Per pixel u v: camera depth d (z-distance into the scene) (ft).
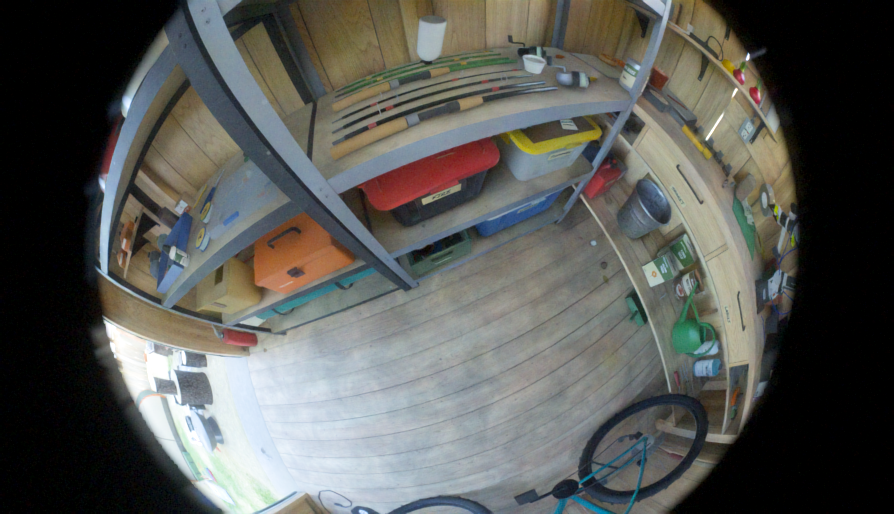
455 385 3.123
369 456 2.508
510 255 4.001
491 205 2.526
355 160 1.226
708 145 1.289
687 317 2.269
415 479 2.269
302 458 2.294
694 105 1.365
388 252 2.386
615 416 2.277
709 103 1.018
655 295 2.623
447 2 1.404
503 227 3.701
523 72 1.606
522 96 1.402
